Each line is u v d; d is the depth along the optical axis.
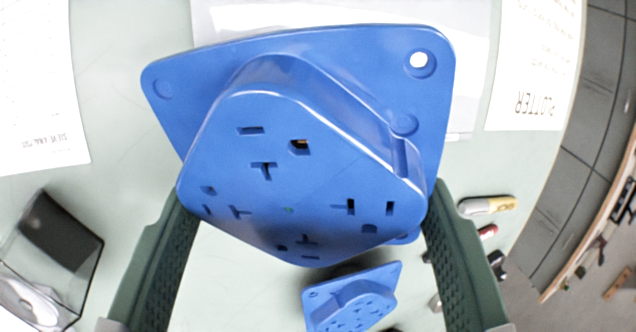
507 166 0.260
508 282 2.043
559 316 1.347
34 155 0.143
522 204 0.320
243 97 0.063
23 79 0.112
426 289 0.368
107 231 0.196
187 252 0.113
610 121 0.642
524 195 0.308
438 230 0.093
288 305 0.301
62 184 0.163
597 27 0.532
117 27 0.120
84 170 0.163
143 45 0.131
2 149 0.130
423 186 0.077
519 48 0.174
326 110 0.064
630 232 0.745
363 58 0.067
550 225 1.153
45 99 0.126
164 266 0.092
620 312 0.713
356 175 0.075
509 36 0.166
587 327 1.012
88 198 0.175
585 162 0.861
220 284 0.257
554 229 1.119
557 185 1.088
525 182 0.291
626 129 0.542
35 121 0.131
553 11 0.150
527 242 1.348
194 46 0.140
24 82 0.114
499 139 0.232
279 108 0.064
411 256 0.302
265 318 0.308
